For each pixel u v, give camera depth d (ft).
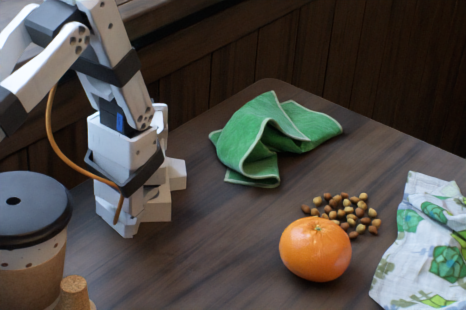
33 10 1.945
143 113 2.207
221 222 2.540
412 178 2.777
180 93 3.278
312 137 2.904
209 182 2.708
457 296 2.325
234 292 2.290
